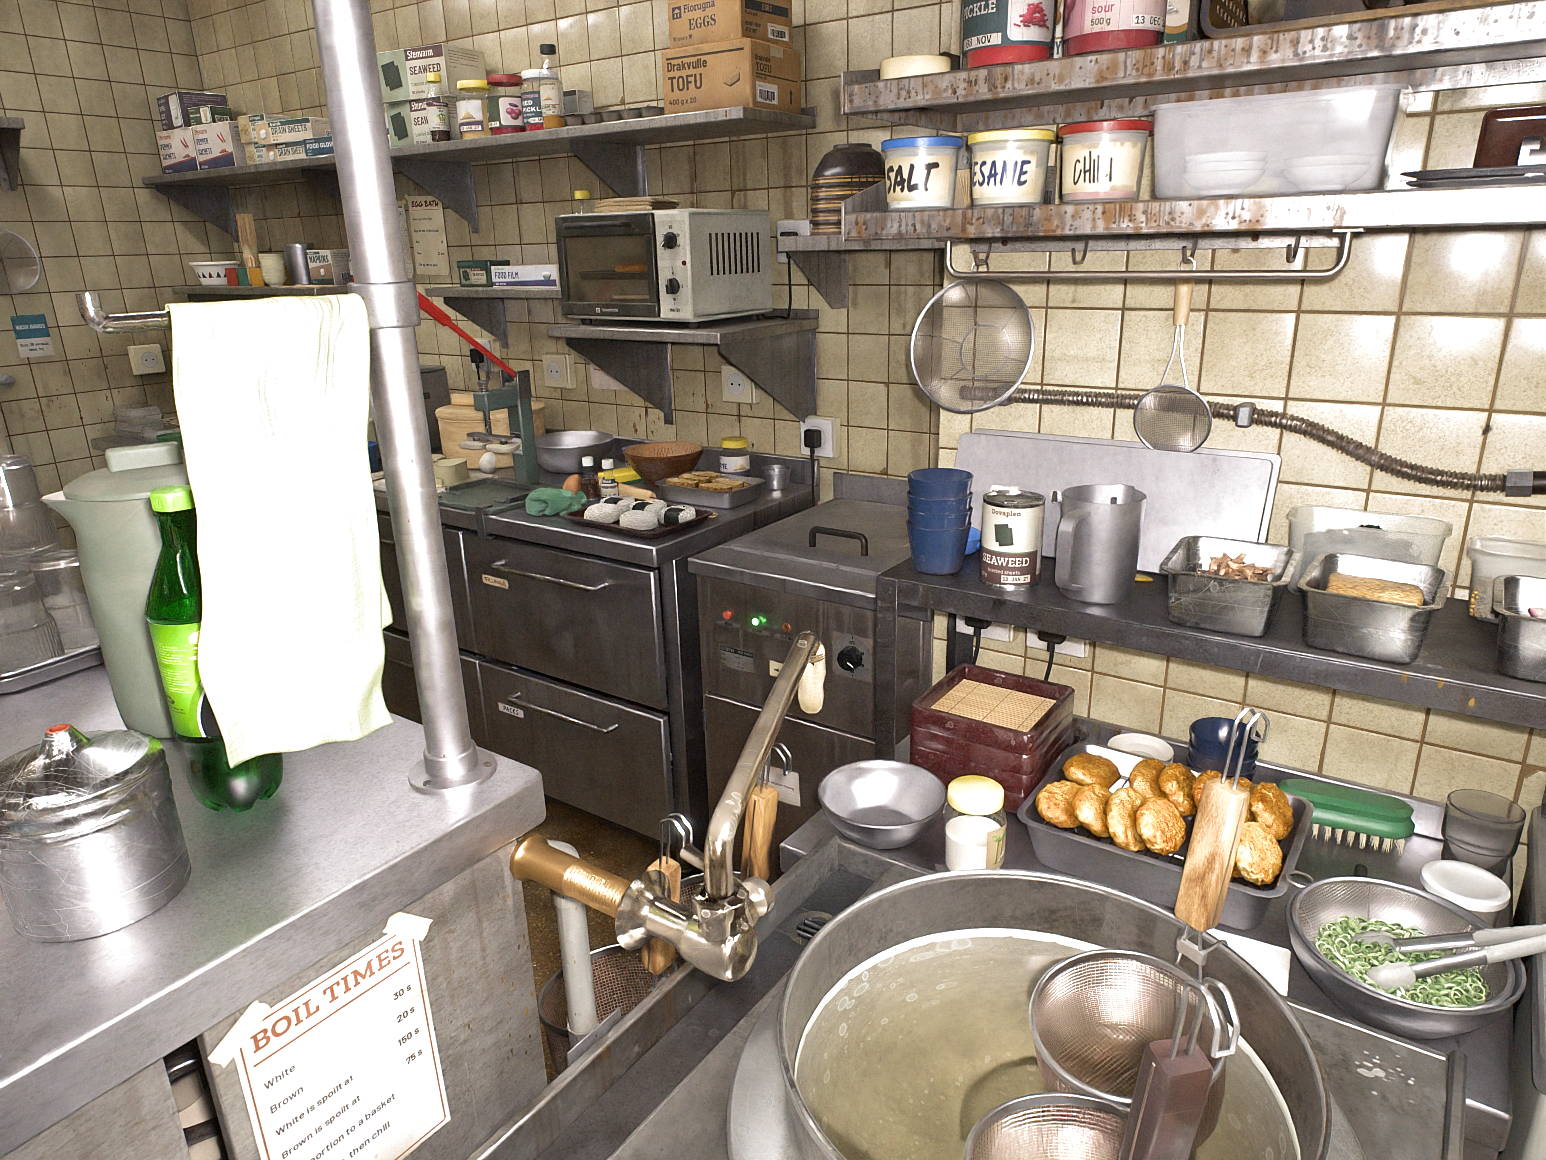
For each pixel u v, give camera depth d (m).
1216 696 1.334
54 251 2.992
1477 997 0.906
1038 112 1.240
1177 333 1.199
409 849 0.659
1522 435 1.068
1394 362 1.115
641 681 2.023
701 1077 0.827
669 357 2.453
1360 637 0.975
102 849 0.571
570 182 2.477
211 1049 0.587
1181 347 1.201
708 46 1.902
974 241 1.342
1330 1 0.948
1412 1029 0.877
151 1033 0.535
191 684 0.660
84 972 0.552
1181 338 1.198
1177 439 1.235
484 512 2.117
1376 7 0.857
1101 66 0.927
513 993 0.789
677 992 0.922
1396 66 1.003
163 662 0.659
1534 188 0.777
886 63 1.069
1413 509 1.144
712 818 0.655
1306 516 1.210
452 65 2.382
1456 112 1.025
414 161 2.525
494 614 2.240
